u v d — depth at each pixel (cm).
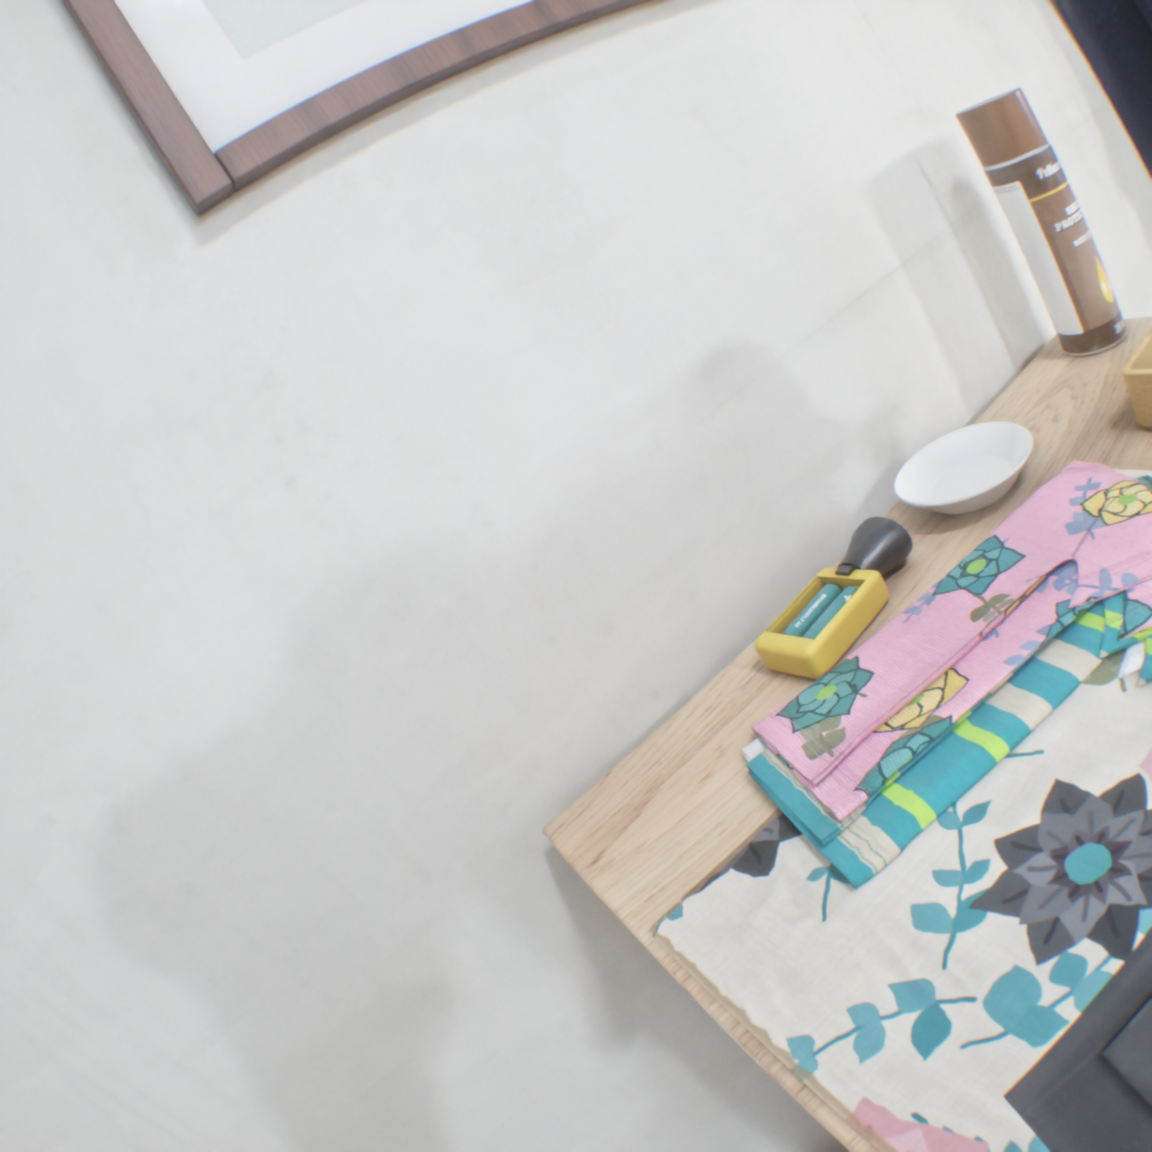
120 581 37.2
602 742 50.4
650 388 48.8
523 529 46.5
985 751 30.8
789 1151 66.4
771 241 51.3
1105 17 65.9
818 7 50.9
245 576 40.2
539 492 46.6
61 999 36.7
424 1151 48.6
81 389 35.0
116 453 36.3
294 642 41.7
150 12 31.6
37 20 29.0
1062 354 58.8
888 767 32.6
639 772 46.4
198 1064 40.9
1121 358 51.9
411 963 46.6
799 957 28.5
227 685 40.3
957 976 23.4
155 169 34.6
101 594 36.8
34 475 34.4
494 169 42.8
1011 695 32.7
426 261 42.0
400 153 40.4
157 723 38.8
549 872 50.0
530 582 47.1
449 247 42.5
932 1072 20.7
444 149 41.4
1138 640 29.9
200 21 33.1
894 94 54.9
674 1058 57.1
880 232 55.3
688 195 48.2
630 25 44.8
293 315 39.4
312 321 39.9
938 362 59.2
